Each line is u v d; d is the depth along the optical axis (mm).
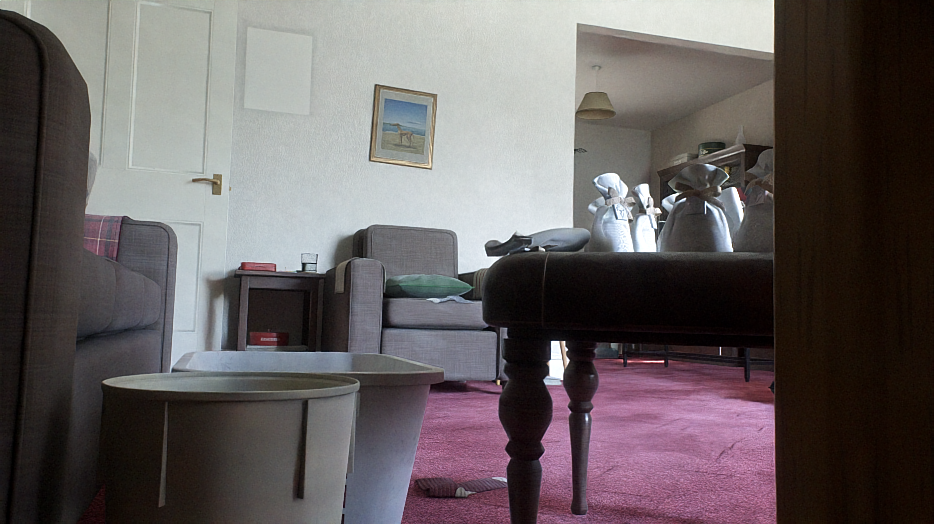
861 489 202
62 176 653
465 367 3369
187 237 3760
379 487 1070
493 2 4511
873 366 205
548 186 4543
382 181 4230
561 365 4470
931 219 215
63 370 693
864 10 212
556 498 1490
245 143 4015
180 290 3734
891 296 209
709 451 2111
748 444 2262
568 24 4656
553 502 1457
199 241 3770
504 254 986
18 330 613
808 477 219
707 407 3254
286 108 4093
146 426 643
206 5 3851
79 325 902
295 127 4101
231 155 3989
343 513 1054
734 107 7521
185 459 635
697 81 7134
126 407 655
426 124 4312
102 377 1060
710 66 6719
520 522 887
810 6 228
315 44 4165
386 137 4235
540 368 893
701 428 2579
